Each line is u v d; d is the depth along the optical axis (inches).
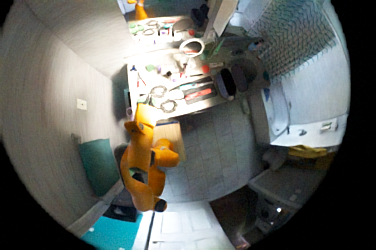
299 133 30.83
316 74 24.10
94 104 32.51
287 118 49.99
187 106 35.41
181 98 36.15
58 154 11.23
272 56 40.35
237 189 48.83
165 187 52.32
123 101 61.82
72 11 13.29
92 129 27.52
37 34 9.10
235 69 33.23
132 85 37.21
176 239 12.96
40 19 8.64
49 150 9.26
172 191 51.28
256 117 61.97
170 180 54.18
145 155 12.81
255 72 40.70
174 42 35.18
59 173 8.61
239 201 43.78
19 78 5.27
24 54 6.22
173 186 52.66
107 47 28.61
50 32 13.43
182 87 35.45
